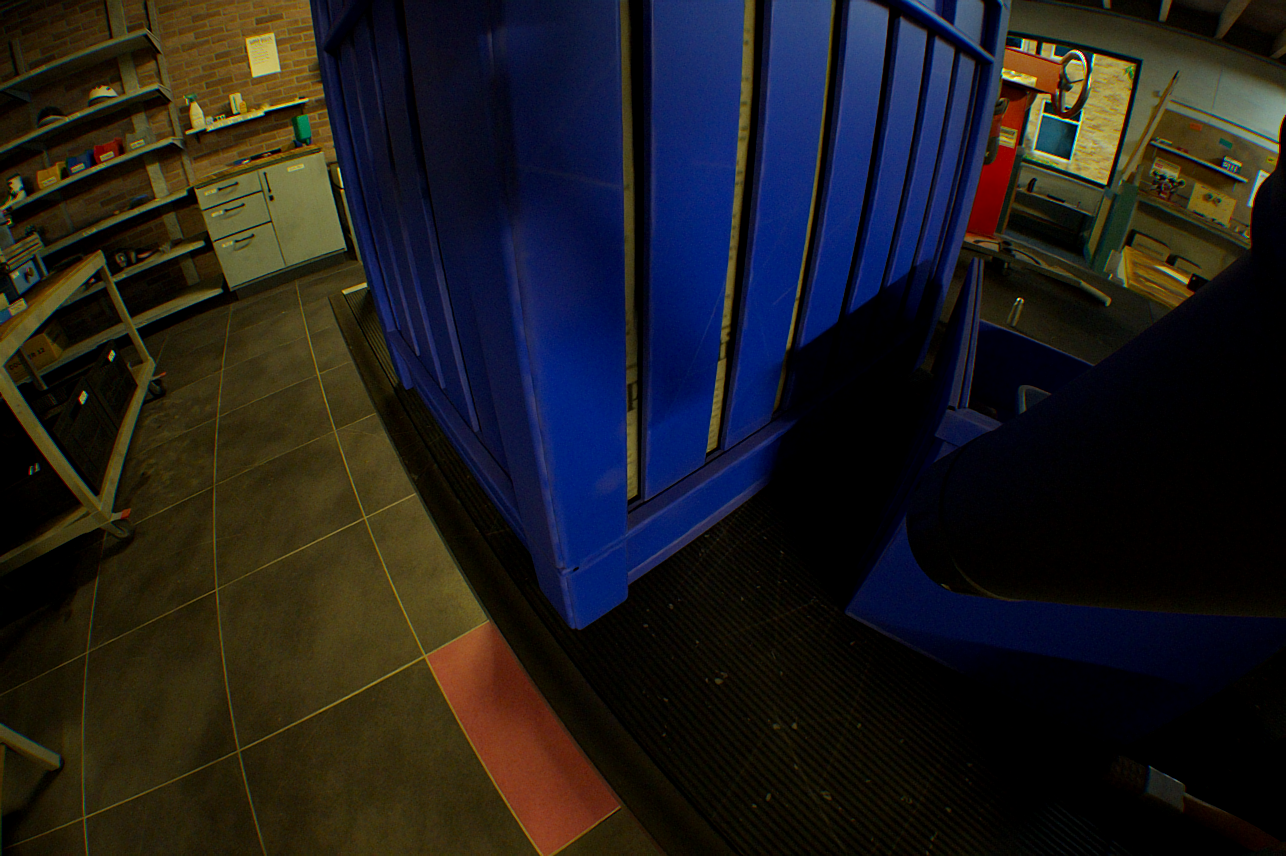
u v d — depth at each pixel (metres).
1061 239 4.087
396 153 0.179
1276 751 0.074
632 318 0.161
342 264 3.109
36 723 0.575
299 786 0.667
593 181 0.104
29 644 0.735
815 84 0.143
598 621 0.221
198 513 1.228
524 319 0.113
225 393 1.796
